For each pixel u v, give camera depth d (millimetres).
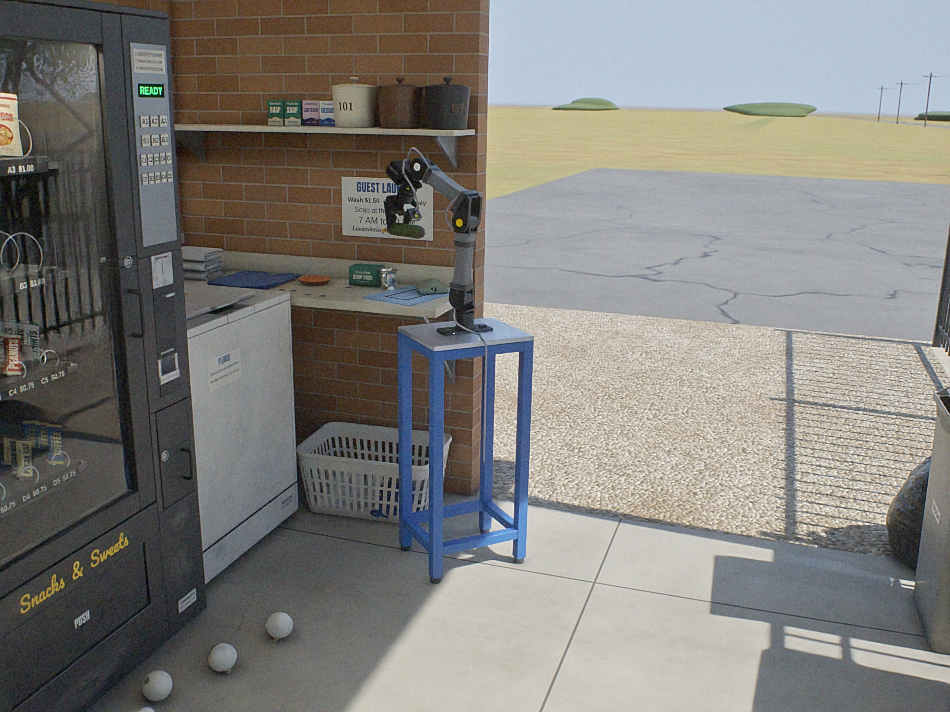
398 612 3001
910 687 2621
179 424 2690
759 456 4402
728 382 5590
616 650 2806
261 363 3300
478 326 3189
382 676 2659
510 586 3177
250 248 3953
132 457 2516
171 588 2730
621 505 3840
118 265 2371
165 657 2722
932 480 2953
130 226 2396
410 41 3501
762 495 3955
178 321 2639
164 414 2615
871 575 3272
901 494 3349
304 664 2708
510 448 4460
